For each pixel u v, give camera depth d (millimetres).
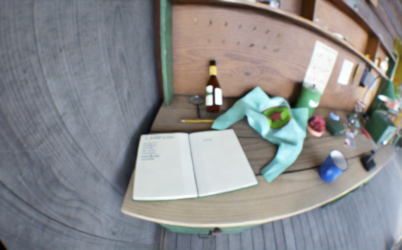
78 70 177
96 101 245
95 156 237
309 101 548
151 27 487
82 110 201
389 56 316
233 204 285
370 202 537
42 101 103
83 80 196
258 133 500
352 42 431
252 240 669
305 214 762
